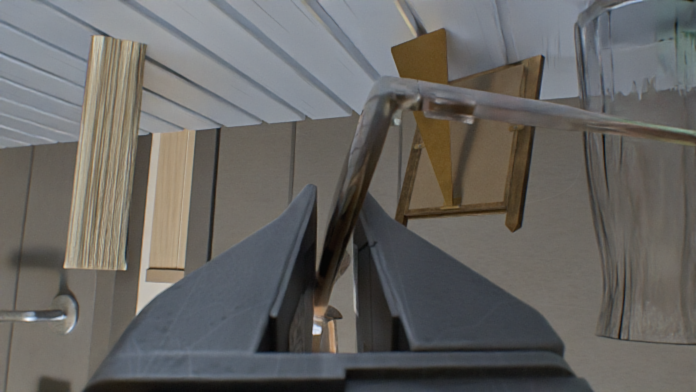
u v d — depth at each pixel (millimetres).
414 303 76
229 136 763
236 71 457
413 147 446
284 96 507
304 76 457
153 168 870
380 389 59
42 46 408
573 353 558
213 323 70
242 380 58
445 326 70
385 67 428
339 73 444
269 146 736
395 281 82
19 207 904
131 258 829
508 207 353
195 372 59
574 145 589
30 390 832
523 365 61
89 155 374
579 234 574
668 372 524
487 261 605
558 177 591
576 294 566
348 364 61
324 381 59
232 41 390
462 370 61
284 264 88
